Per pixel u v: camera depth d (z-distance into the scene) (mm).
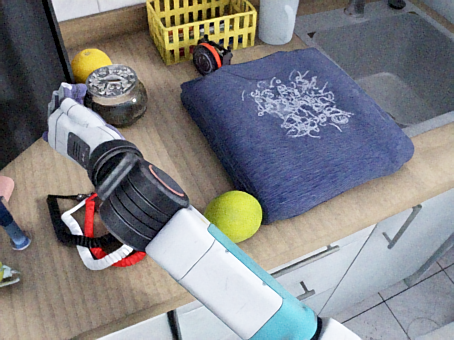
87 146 454
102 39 865
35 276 525
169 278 531
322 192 579
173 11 863
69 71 672
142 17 866
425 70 1013
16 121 620
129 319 507
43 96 646
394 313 1410
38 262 538
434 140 704
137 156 431
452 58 928
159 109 732
